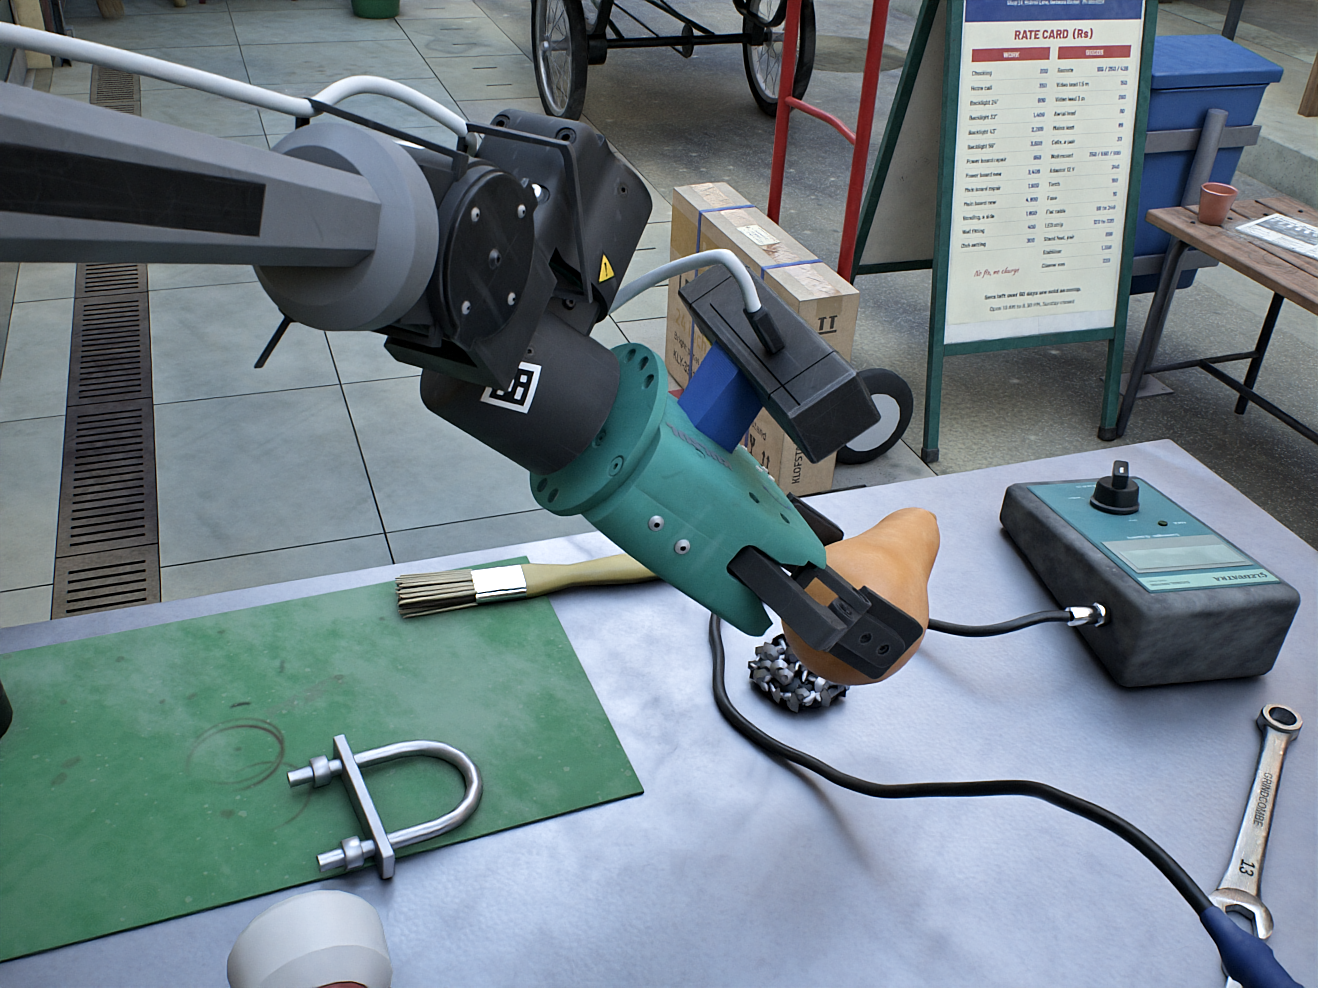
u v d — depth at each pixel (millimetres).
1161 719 679
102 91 4163
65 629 700
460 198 350
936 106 2374
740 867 580
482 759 627
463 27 5118
